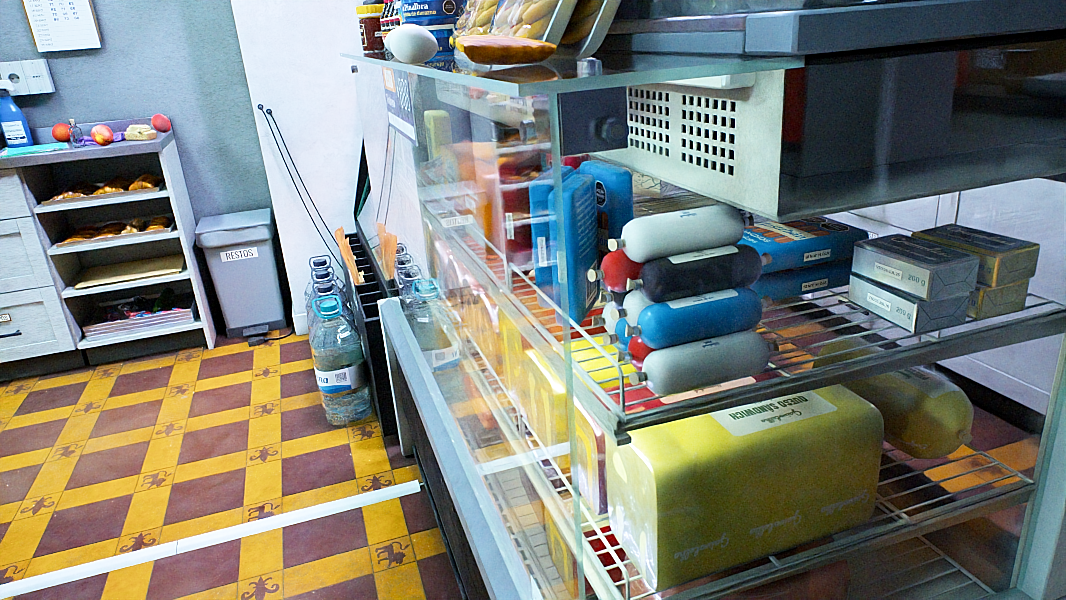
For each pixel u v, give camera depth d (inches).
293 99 107.25
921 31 20.46
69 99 110.21
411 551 67.38
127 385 105.37
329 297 90.04
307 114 108.54
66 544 71.96
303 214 113.04
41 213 104.63
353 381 87.94
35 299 105.23
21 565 69.45
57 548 71.47
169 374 107.86
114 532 73.23
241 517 74.07
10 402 102.84
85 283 108.69
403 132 43.52
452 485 44.68
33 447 90.46
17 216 101.13
